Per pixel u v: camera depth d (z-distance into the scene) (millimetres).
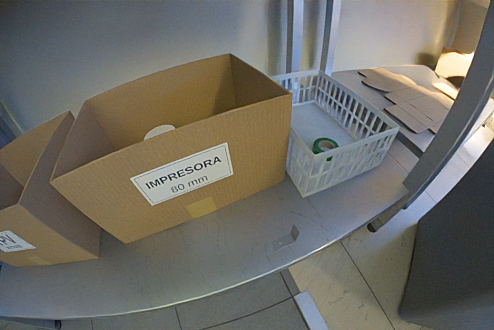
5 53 262
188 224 342
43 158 213
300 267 472
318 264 472
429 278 294
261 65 717
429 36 887
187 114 472
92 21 383
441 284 241
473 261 183
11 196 293
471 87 169
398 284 390
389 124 347
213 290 260
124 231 287
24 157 307
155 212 291
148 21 464
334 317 366
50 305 196
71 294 225
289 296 420
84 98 525
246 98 424
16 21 231
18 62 312
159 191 265
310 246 301
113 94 351
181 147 234
